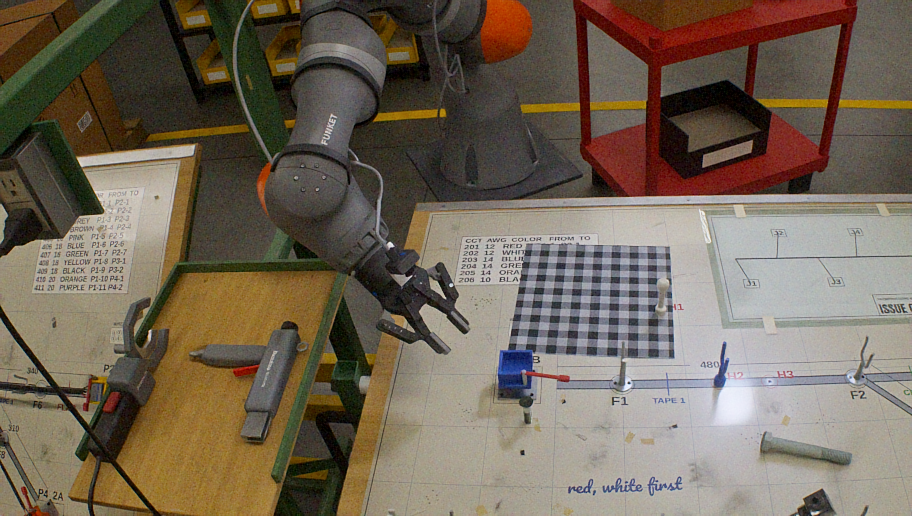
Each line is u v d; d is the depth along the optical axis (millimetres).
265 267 1167
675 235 1283
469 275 1277
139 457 912
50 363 1257
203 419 951
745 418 974
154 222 1300
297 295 1117
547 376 1001
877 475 866
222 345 1017
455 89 1507
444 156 1659
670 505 893
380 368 1142
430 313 1219
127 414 940
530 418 1013
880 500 838
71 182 666
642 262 1240
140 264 1280
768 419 966
